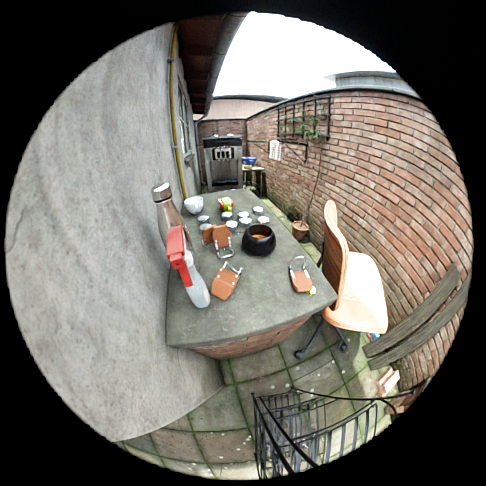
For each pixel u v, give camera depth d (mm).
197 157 3134
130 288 188
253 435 311
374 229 826
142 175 275
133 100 141
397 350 346
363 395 333
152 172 342
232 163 1862
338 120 760
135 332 160
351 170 903
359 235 1005
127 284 182
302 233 1737
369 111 399
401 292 554
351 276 681
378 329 362
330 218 473
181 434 264
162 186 226
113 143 136
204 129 2868
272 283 366
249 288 357
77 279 80
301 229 1739
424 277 341
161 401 114
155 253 329
